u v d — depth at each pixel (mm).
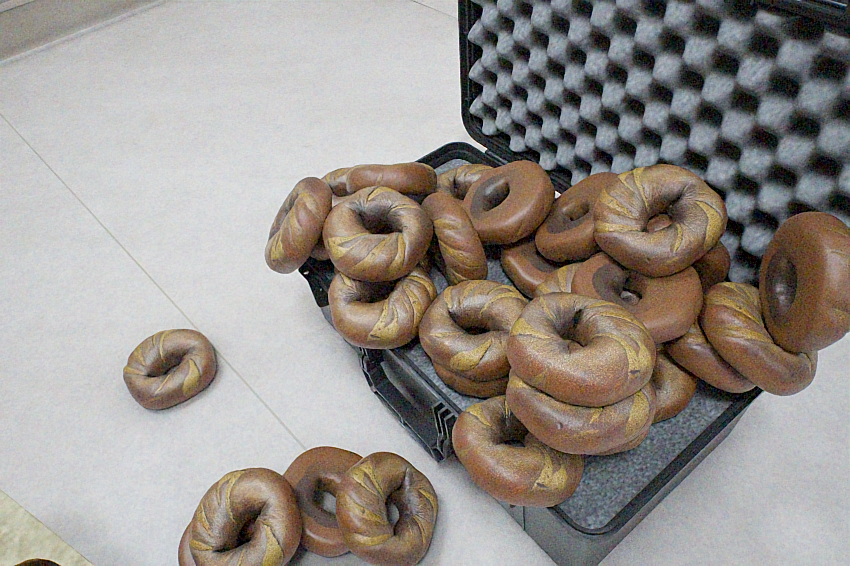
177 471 758
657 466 580
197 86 1348
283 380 832
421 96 1256
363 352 727
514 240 703
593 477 577
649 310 558
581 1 654
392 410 745
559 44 693
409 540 637
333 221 671
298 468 683
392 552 623
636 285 603
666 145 646
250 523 670
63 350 896
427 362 675
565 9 659
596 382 459
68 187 1147
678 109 607
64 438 801
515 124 831
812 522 663
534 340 484
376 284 686
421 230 662
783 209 584
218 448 774
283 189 1097
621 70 662
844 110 512
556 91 729
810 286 503
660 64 605
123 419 812
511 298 628
